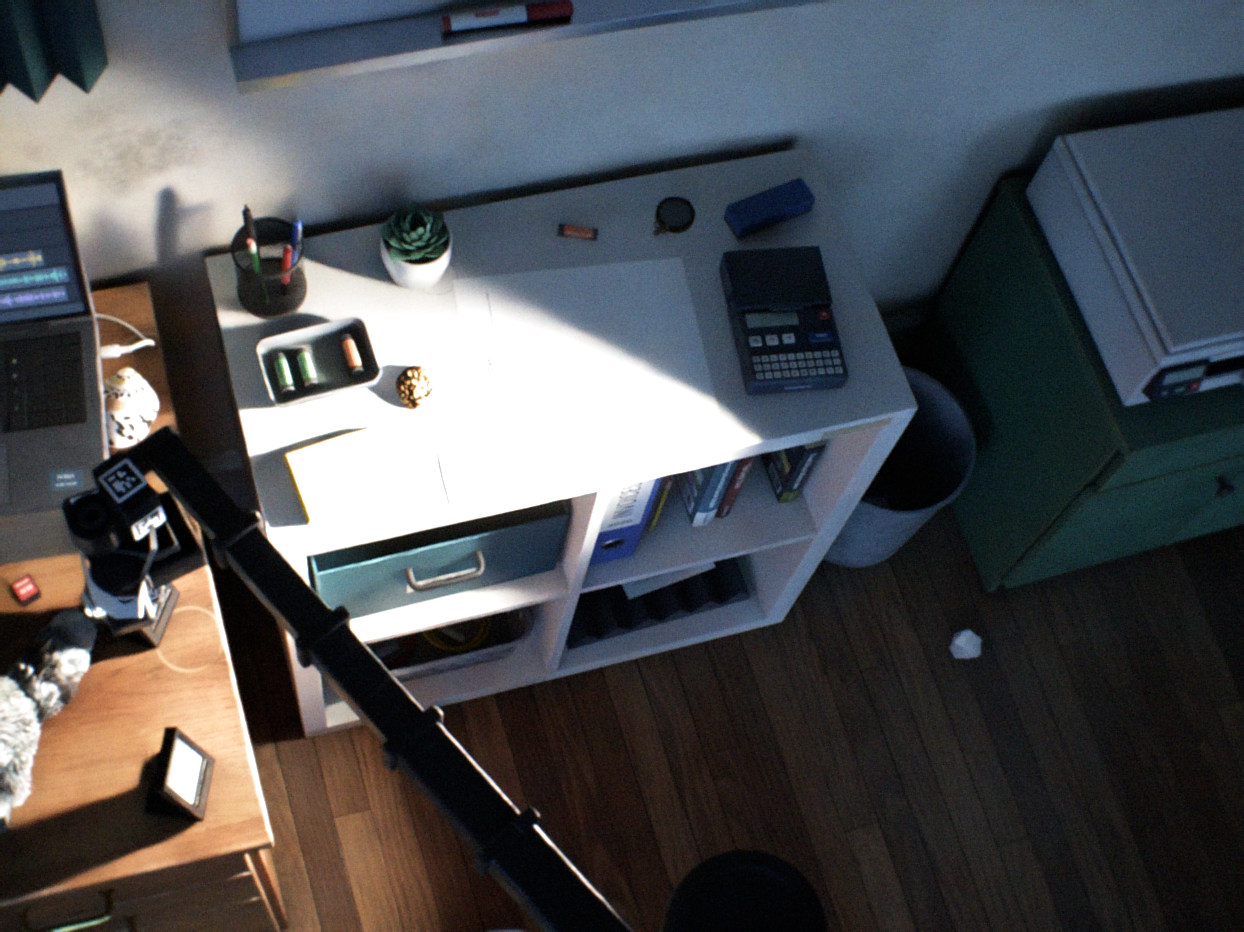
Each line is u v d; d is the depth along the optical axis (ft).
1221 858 8.490
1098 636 8.957
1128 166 7.191
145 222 6.165
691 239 6.697
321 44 5.398
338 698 8.164
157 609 5.686
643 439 6.285
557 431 6.243
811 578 8.892
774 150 7.053
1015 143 7.598
